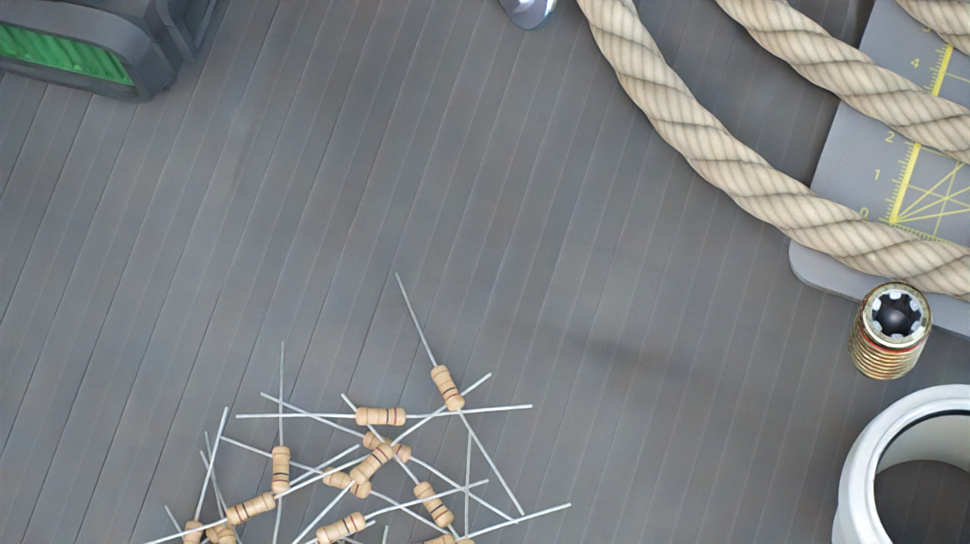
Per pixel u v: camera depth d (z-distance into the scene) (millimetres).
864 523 376
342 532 429
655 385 442
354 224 460
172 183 467
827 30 465
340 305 454
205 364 452
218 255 459
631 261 452
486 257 454
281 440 439
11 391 453
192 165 468
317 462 442
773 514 431
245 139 469
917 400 383
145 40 443
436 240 456
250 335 453
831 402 437
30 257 464
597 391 443
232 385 449
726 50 465
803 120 458
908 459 429
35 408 452
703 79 464
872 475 376
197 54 464
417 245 457
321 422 445
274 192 464
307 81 472
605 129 462
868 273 442
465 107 467
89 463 446
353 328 451
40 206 467
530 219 457
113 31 437
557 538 432
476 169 461
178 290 458
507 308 450
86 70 465
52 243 464
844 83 446
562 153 461
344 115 469
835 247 434
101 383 452
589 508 434
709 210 454
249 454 444
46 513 444
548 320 449
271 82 473
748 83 463
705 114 448
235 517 430
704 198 455
